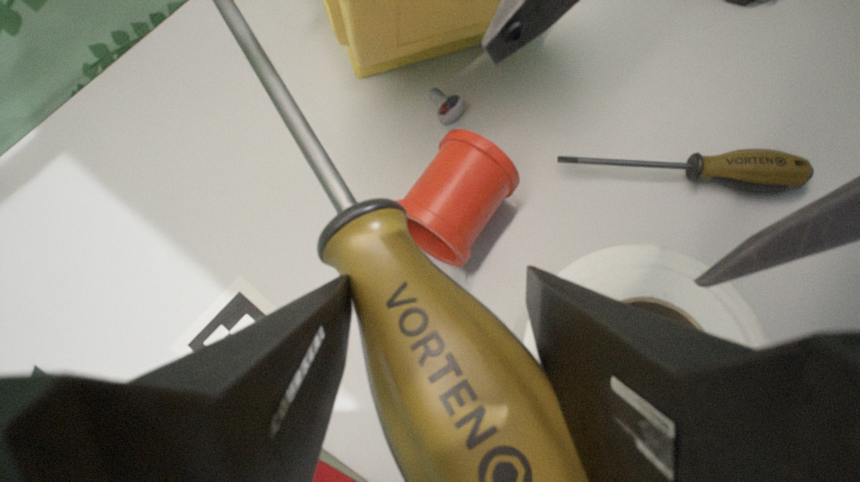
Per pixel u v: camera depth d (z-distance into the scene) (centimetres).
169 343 39.3
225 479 5.7
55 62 44.5
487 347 9.5
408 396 9.2
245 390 6.2
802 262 41.0
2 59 41.0
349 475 35.2
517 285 40.6
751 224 42.2
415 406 9.1
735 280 40.6
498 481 8.3
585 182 43.8
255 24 50.3
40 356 39.0
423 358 9.3
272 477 6.9
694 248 41.6
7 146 45.4
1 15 39.1
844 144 44.8
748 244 8.9
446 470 8.6
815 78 47.3
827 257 41.2
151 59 48.9
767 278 40.6
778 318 39.5
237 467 6.0
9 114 43.9
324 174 12.7
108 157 45.2
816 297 40.0
